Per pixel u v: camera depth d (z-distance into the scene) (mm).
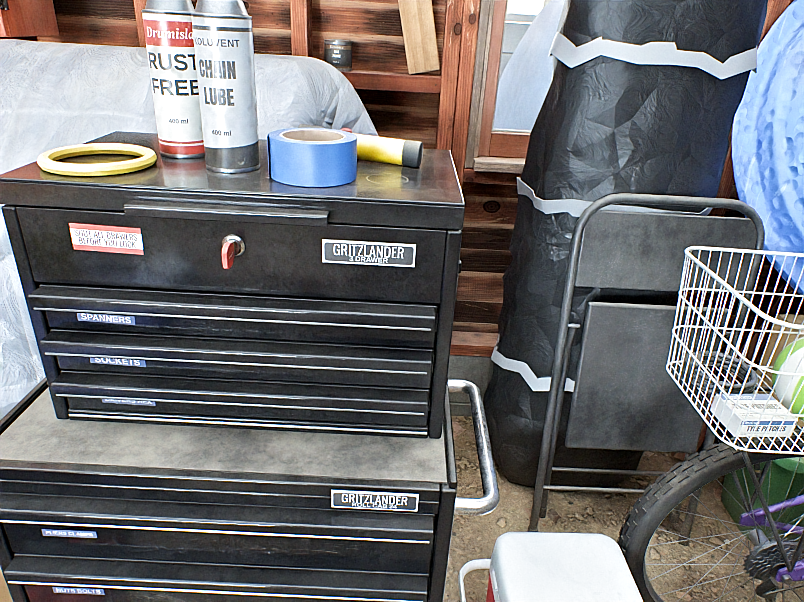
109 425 768
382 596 746
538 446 1623
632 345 1363
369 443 763
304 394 723
